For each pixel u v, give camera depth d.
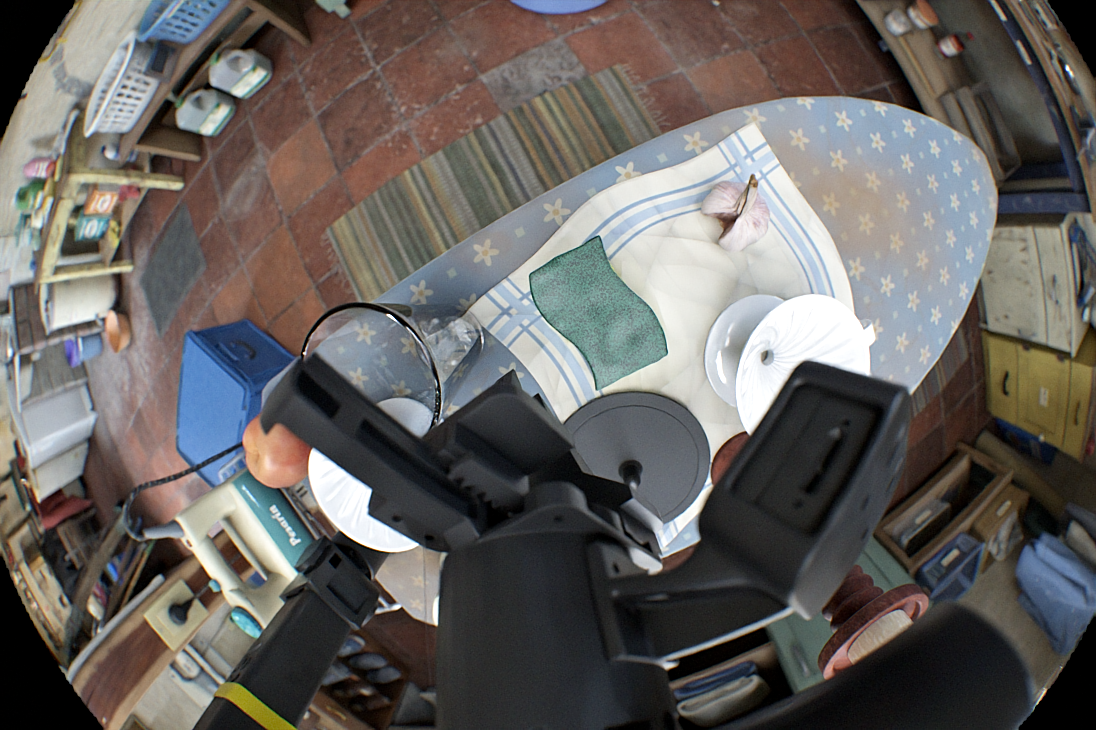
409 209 1.162
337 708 1.070
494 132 1.105
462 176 1.137
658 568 0.108
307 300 1.240
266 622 0.274
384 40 1.042
